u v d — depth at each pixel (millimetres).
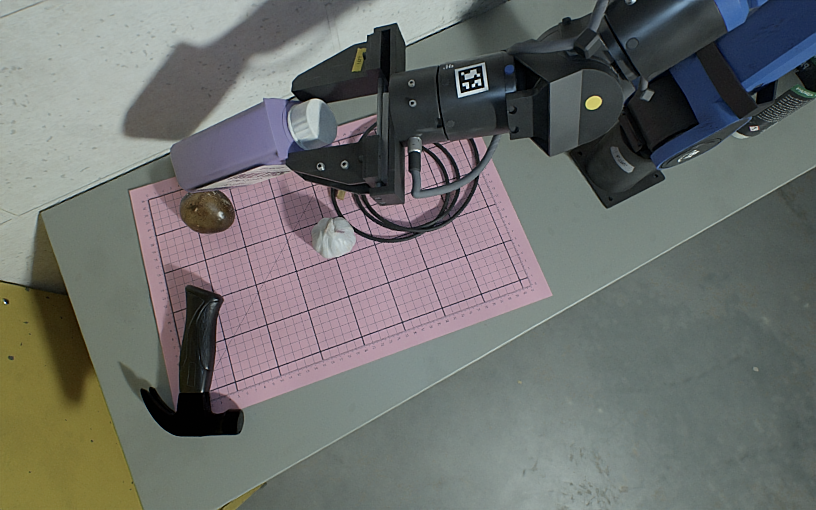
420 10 558
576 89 269
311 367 486
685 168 557
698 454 1300
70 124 450
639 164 473
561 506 1261
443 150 552
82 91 424
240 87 522
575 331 1392
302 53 523
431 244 524
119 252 522
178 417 452
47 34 362
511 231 530
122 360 490
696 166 558
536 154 561
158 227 527
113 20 378
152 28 402
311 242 524
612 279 519
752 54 344
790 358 1375
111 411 476
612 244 530
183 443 468
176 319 499
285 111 355
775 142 568
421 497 1264
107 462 638
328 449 1296
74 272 516
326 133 360
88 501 572
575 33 280
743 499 1270
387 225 525
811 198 1518
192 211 490
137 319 502
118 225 531
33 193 509
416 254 521
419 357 493
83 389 665
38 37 361
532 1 624
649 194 547
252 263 517
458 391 1341
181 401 456
